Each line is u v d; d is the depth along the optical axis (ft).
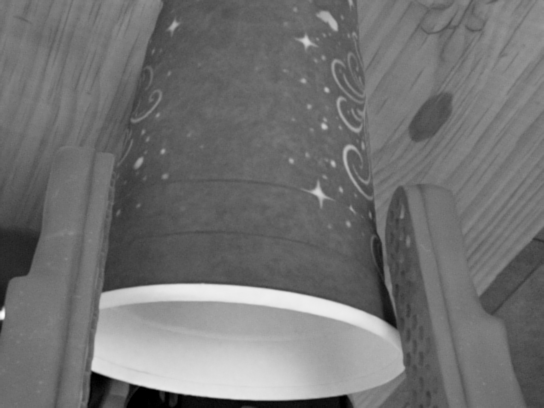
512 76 1.090
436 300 0.537
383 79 1.088
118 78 1.074
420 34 1.044
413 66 1.076
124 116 1.115
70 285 0.491
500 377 0.504
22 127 1.123
